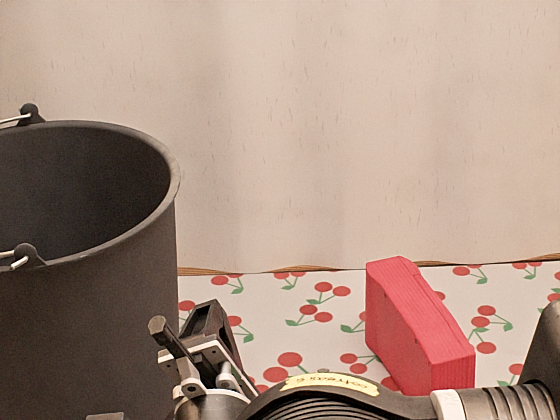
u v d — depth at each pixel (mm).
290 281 1345
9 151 1144
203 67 1234
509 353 1200
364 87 1240
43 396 985
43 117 1252
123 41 1223
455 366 1052
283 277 1353
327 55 1224
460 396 473
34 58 1214
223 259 1361
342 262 1360
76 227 1199
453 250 1357
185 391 725
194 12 1201
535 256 1369
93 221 1192
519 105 1253
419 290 1138
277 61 1234
